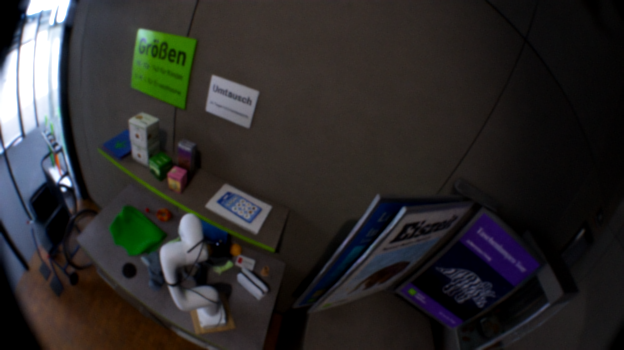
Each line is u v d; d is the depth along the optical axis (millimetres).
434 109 670
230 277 944
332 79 664
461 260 882
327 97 696
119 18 516
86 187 1256
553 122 584
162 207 1049
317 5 544
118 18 515
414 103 671
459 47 549
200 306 561
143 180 673
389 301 1205
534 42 451
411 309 1192
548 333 1055
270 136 787
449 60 579
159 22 562
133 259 710
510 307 1837
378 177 827
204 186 824
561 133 594
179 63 652
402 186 836
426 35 552
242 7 553
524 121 621
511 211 846
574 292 495
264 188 911
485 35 504
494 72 562
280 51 630
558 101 531
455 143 719
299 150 804
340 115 722
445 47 559
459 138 708
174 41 605
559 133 598
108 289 914
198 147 844
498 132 668
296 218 978
